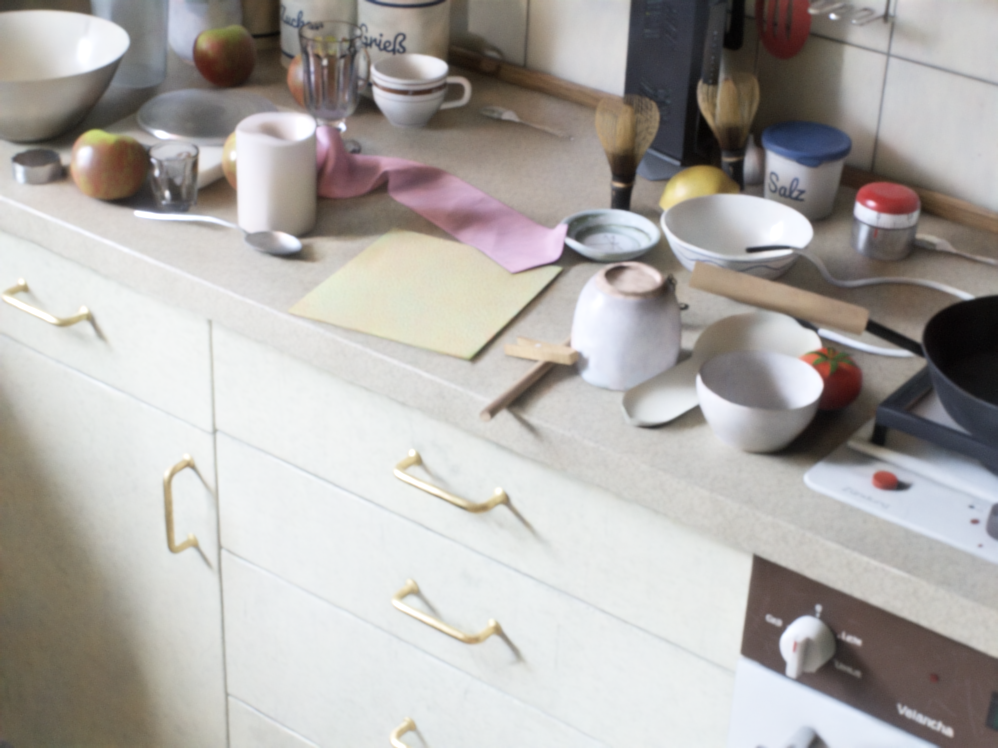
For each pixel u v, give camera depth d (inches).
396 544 68.35
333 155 74.48
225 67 83.19
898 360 64.61
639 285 61.46
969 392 58.68
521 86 85.86
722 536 57.17
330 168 74.29
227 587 75.79
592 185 76.48
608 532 61.60
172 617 79.05
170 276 68.62
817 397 58.15
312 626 73.32
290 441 69.79
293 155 69.41
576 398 61.41
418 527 67.30
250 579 74.62
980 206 74.28
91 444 77.82
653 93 76.67
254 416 70.52
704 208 70.06
